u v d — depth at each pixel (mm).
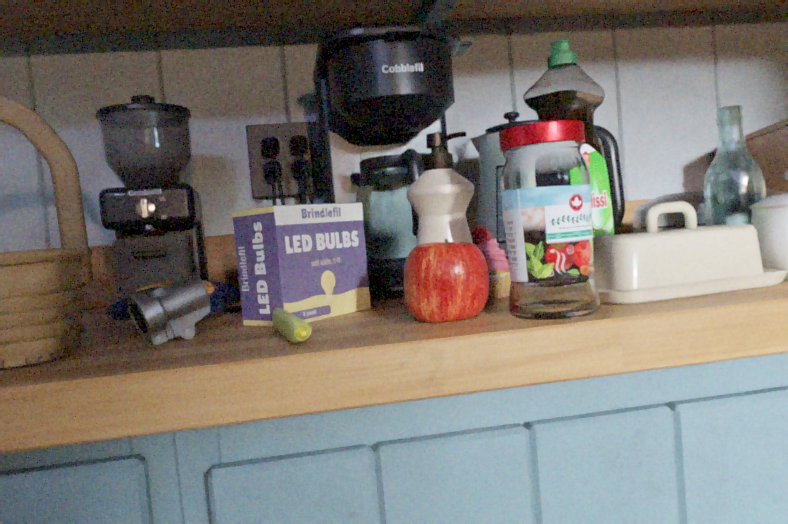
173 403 440
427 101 788
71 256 523
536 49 1139
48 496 452
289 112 1078
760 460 540
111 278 1022
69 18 945
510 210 518
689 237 575
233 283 1052
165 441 484
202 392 443
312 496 482
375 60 766
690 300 548
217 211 1064
